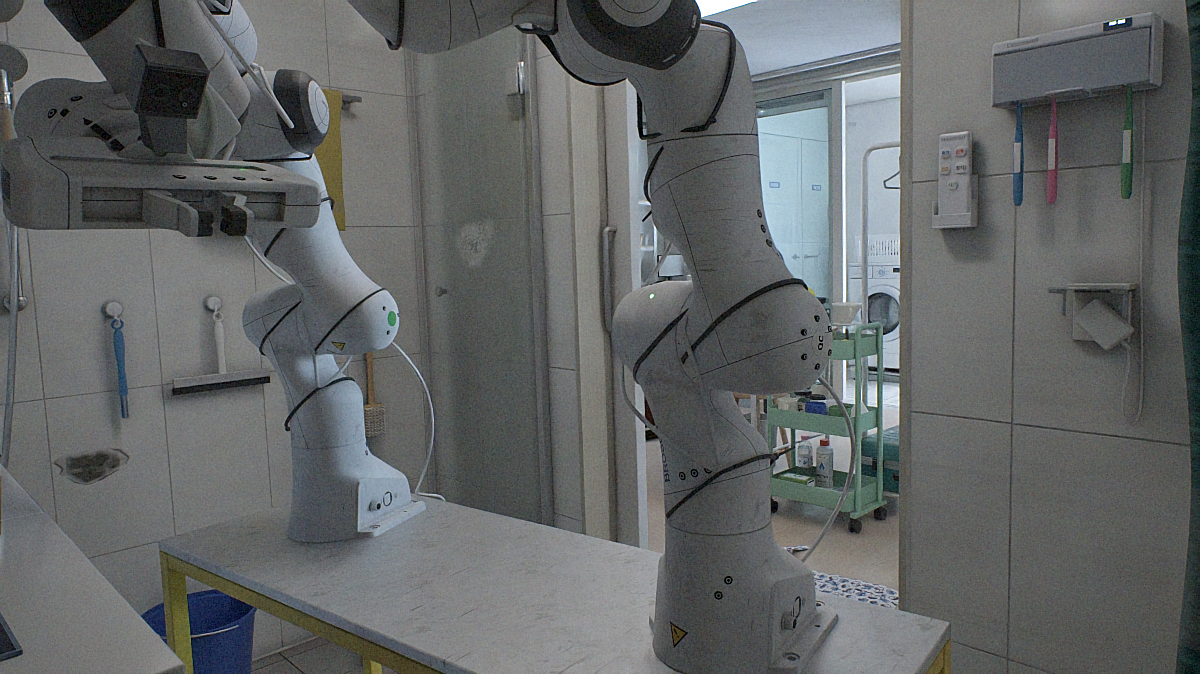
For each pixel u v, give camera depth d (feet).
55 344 6.152
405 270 8.207
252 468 7.232
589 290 6.725
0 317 5.908
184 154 1.944
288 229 3.724
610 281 6.939
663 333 2.616
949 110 4.342
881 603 8.038
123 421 6.498
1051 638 4.211
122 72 2.112
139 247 6.518
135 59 1.768
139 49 1.755
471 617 3.078
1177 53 3.598
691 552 2.616
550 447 7.083
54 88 2.118
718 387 2.579
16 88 5.909
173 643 4.075
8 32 5.860
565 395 6.884
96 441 6.373
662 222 2.550
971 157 4.237
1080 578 4.083
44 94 2.103
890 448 10.606
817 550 9.534
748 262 2.434
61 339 6.177
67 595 2.236
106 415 6.412
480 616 3.085
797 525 10.417
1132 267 3.797
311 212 2.039
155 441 6.669
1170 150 3.649
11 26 5.870
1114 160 3.810
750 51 16.427
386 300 3.932
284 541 3.991
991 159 4.210
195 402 6.870
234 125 2.149
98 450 6.385
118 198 1.719
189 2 2.145
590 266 6.719
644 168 21.154
